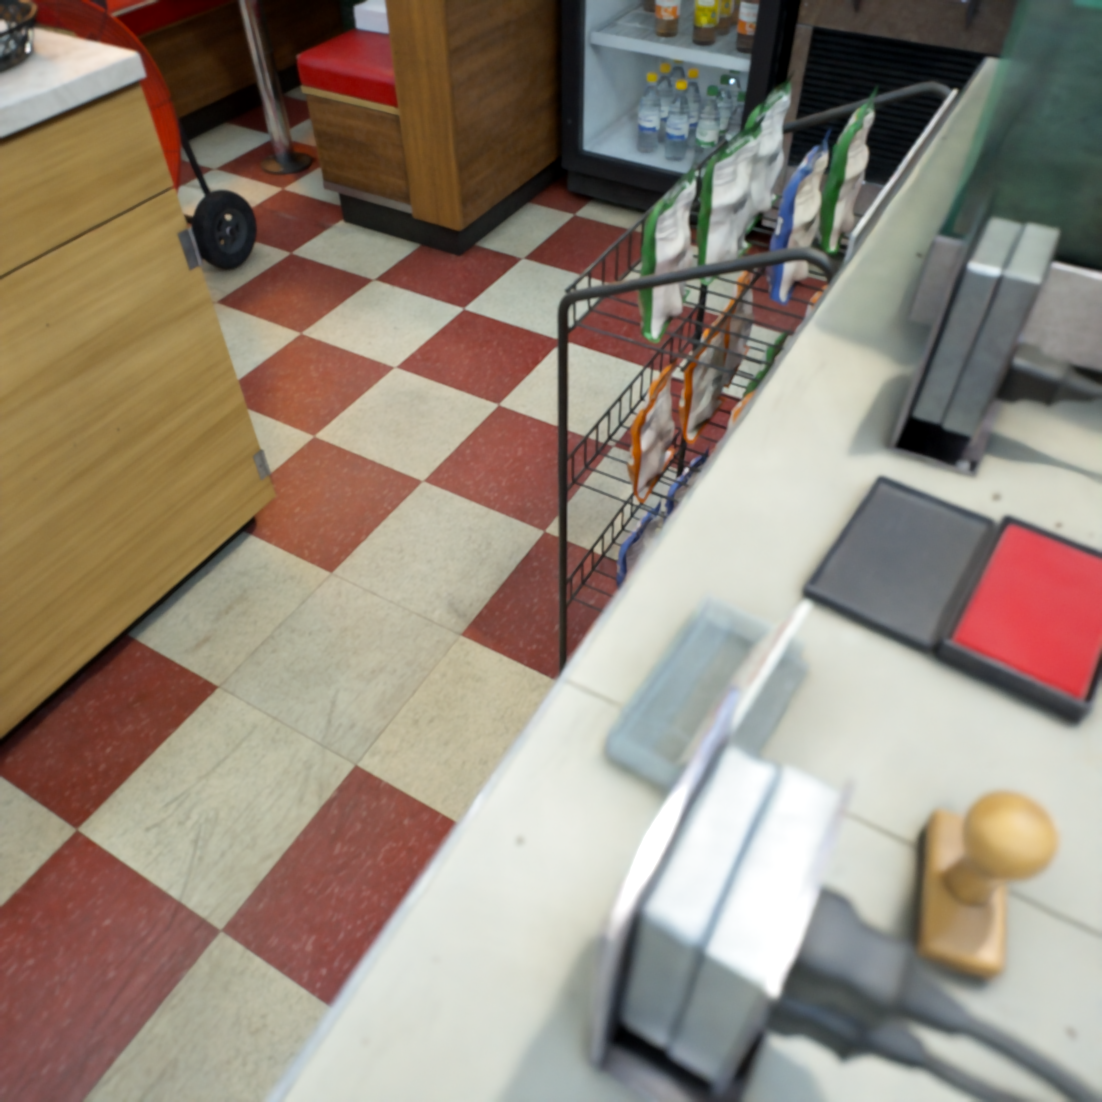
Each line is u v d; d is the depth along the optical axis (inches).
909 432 22.41
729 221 41.41
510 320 91.52
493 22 88.13
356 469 75.99
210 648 63.08
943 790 15.81
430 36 82.92
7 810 54.72
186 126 121.97
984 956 13.24
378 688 60.60
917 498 20.73
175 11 111.47
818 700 17.13
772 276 41.06
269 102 110.75
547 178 111.38
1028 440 22.33
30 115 41.31
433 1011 13.41
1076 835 15.21
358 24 98.76
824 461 21.87
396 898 50.76
